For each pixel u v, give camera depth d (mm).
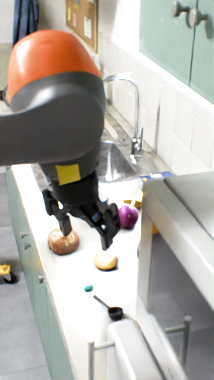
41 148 631
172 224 610
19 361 2322
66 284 1412
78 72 639
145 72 2163
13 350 2378
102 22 2673
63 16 3518
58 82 626
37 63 637
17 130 613
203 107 1648
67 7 3349
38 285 2062
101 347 792
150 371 747
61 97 609
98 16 2728
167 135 2021
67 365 1556
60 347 1658
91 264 1492
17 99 648
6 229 3263
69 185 758
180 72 1091
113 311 1315
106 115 2546
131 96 2374
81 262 1500
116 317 1278
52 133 620
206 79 982
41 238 1605
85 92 625
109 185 1914
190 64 1040
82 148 655
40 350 2380
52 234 1535
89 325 1276
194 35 1010
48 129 616
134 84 1969
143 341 801
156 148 2157
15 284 2791
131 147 2116
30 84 633
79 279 1432
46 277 1441
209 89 976
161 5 1138
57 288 1397
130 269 1474
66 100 611
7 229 3263
